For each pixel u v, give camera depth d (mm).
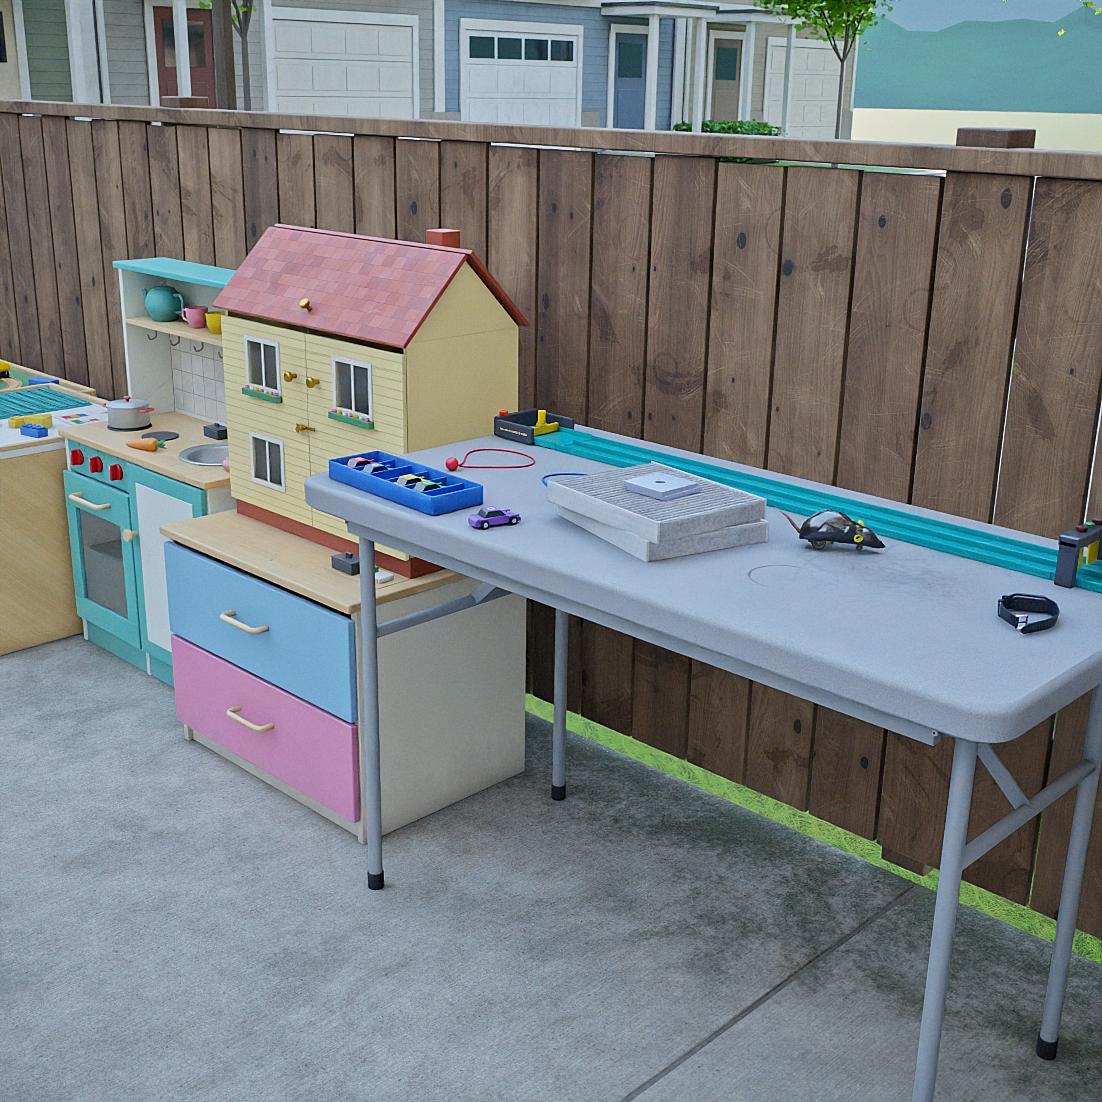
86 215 4040
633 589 1753
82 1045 2029
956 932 2342
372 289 2511
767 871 2513
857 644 1593
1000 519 2221
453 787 2715
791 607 1702
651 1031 2083
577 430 2548
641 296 2641
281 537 2754
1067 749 2227
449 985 2179
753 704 2667
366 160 3115
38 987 2155
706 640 1676
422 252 2495
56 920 2326
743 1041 2065
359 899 2403
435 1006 2129
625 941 2300
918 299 2238
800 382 2431
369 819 2390
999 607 1679
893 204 2232
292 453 2693
